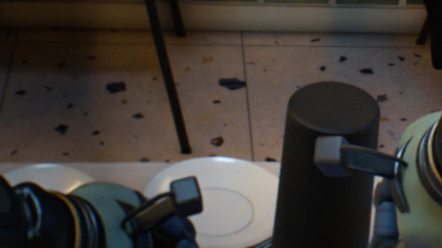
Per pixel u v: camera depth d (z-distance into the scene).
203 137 2.870
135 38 3.234
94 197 0.753
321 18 3.343
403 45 3.348
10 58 3.085
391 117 3.027
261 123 2.945
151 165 1.277
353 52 3.287
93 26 3.253
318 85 0.945
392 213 0.790
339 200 0.925
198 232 1.167
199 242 1.140
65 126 2.852
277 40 3.302
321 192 0.920
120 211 0.753
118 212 0.750
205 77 3.101
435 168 0.673
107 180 1.247
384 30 3.392
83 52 3.146
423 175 0.689
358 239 0.959
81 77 3.042
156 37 2.634
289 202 0.939
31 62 3.079
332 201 0.924
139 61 3.136
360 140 0.905
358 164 0.720
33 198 0.675
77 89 2.993
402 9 3.366
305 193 0.925
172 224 0.814
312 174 0.914
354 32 3.384
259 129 2.922
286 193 0.940
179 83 3.064
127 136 2.842
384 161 0.726
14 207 0.652
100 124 2.873
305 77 3.150
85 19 3.238
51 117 2.878
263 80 3.117
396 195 0.723
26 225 0.668
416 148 0.716
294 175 0.925
